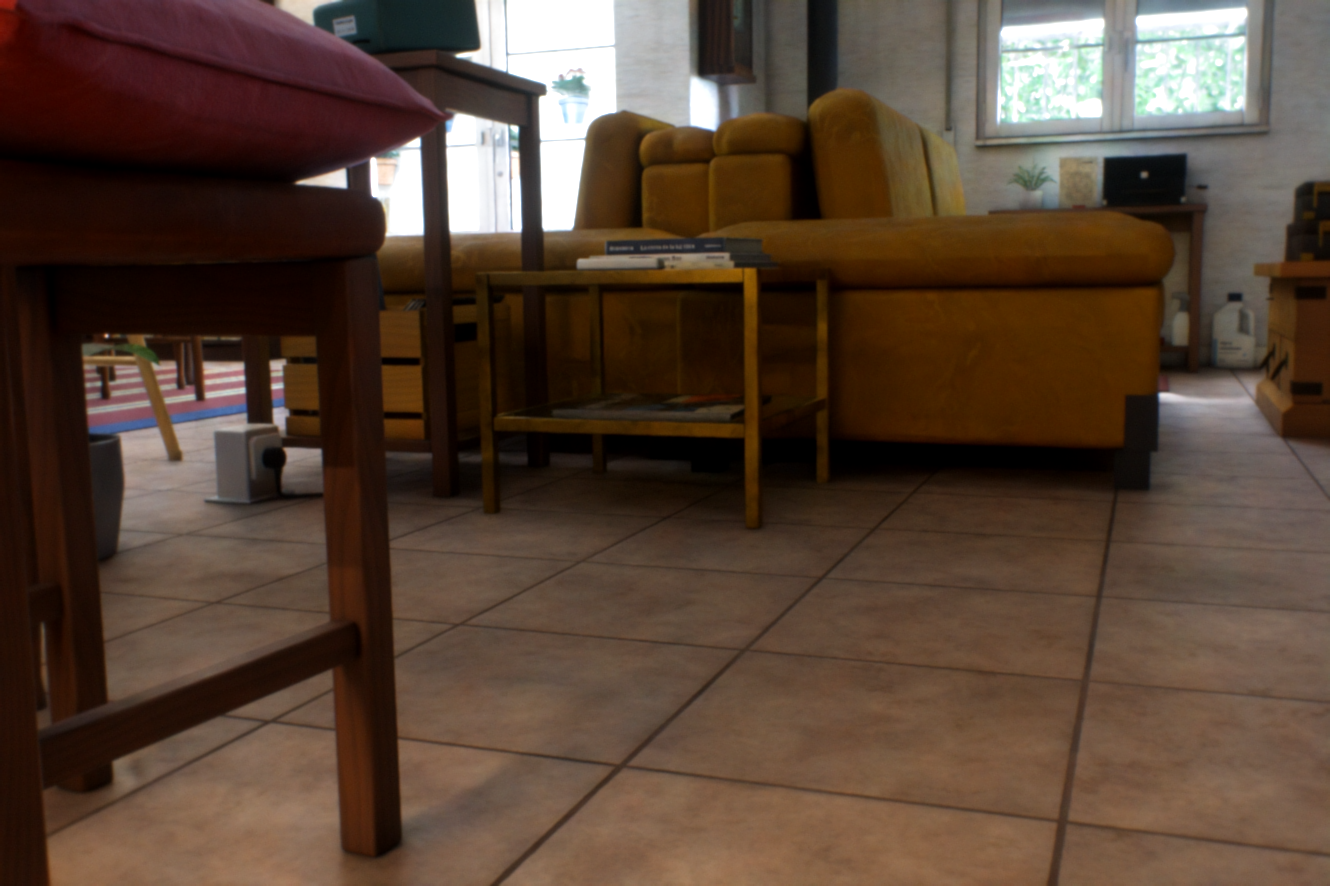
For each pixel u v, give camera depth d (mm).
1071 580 1640
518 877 851
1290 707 1155
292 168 799
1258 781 990
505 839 909
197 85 660
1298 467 2530
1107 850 877
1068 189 5003
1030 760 1040
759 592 1603
